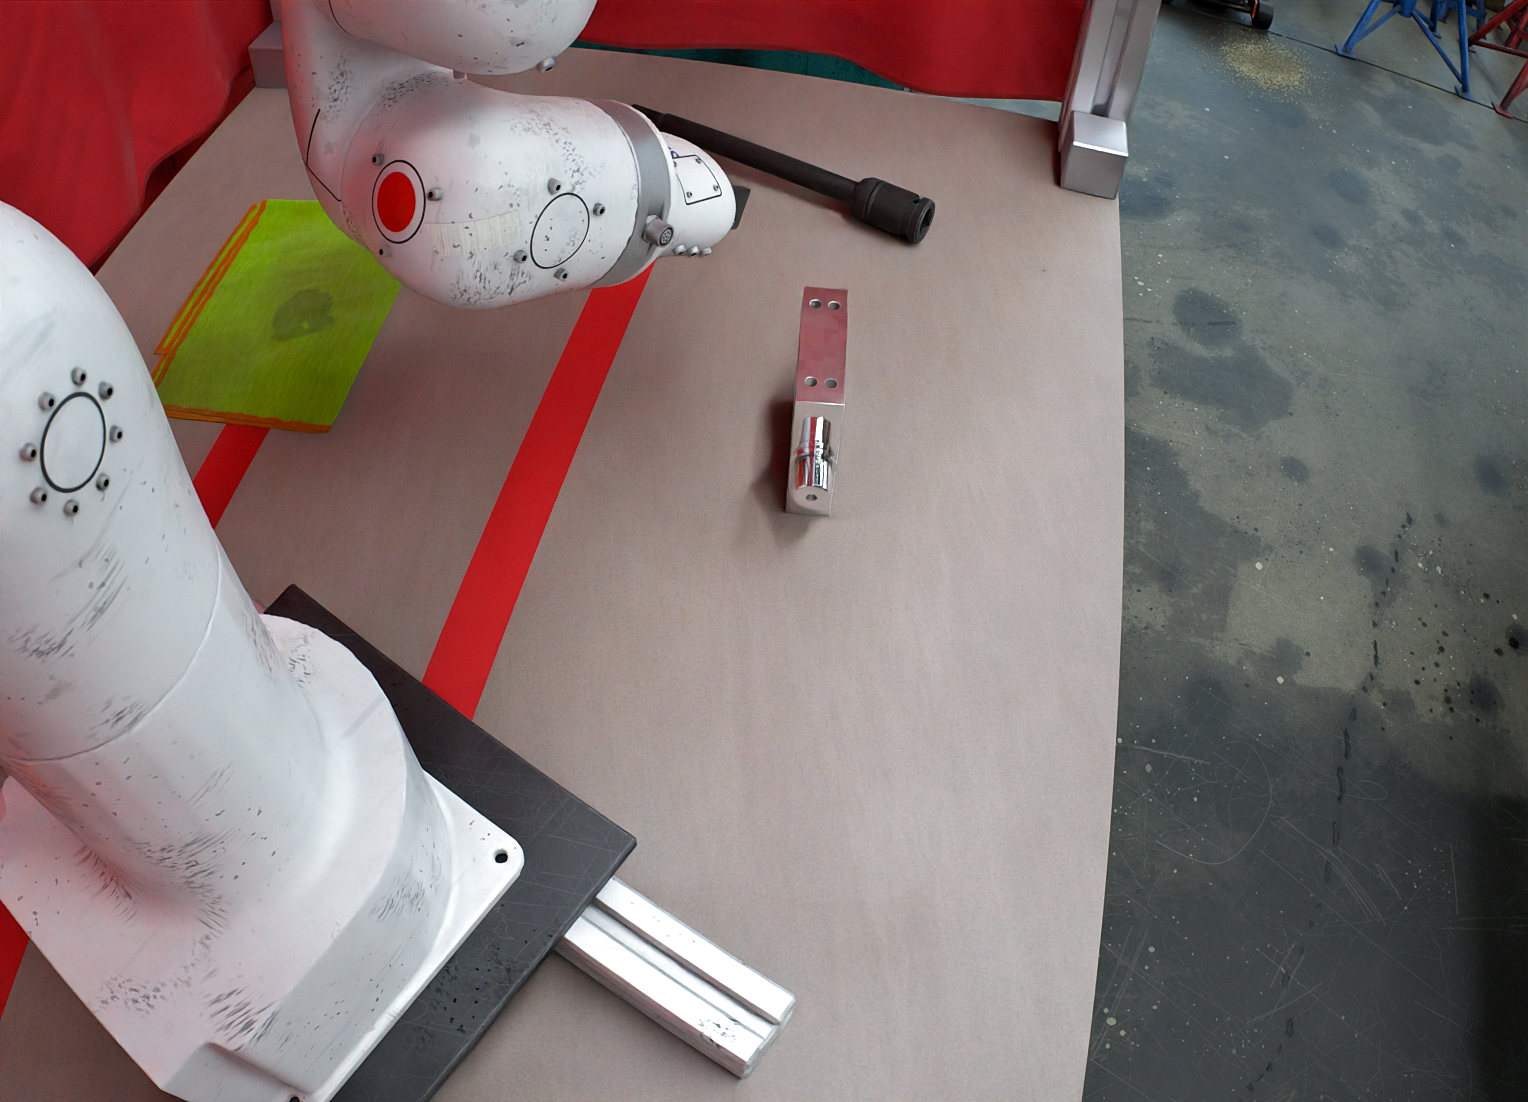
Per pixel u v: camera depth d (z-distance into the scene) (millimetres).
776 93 725
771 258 622
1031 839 429
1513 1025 1100
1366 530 1557
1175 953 1178
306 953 279
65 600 177
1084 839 430
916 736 455
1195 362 1742
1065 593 499
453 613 477
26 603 169
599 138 400
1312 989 1147
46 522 165
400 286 596
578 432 540
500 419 543
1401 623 1460
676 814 430
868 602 492
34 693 185
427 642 468
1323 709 1374
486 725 447
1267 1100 1068
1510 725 1362
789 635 480
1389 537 1552
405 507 509
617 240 418
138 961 271
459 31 316
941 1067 374
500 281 382
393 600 479
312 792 291
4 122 497
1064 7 682
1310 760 1328
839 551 507
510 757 401
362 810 307
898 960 399
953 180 676
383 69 384
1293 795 1299
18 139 512
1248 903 1214
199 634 222
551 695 457
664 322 588
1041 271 629
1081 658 480
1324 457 1639
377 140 373
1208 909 1210
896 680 470
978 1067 374
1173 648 1422
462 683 458
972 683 470
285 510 505
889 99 728
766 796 436
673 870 416
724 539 508
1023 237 647
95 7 551
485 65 332
